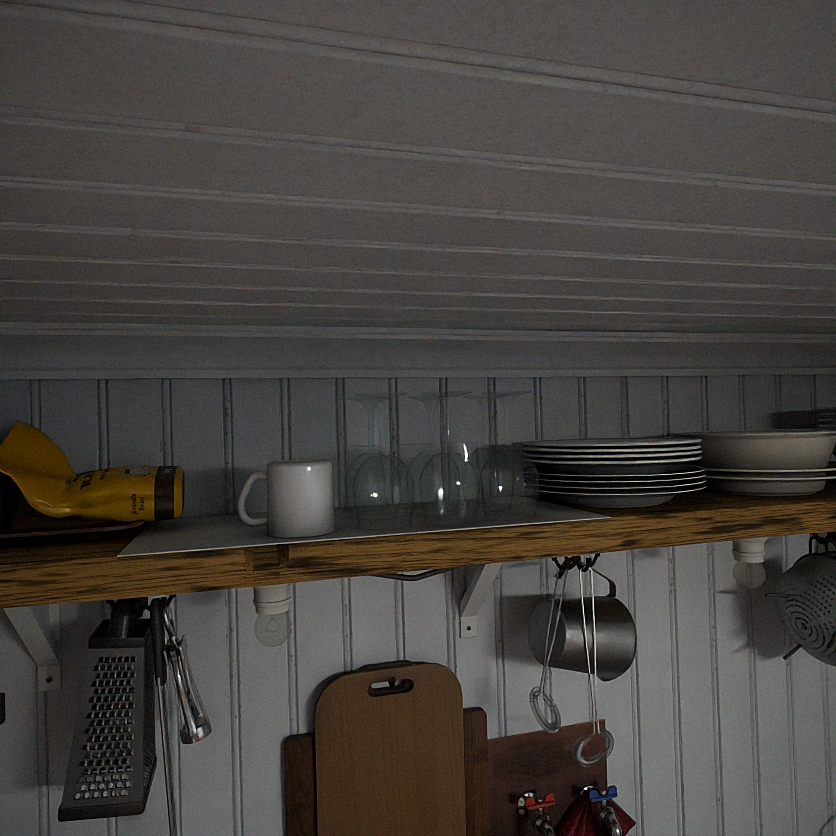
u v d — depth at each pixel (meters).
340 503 1.013
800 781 1.243
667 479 0.907
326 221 0.465
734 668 1.208
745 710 1.212
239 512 0.744
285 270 0.604
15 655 0.883
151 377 0.930
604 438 1.113
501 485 1.086
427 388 1.054
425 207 0.444
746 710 1.213
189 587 0.668
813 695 1.257
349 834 0.973
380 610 1.024
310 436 1.001
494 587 1.082
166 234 0.489
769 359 1.225
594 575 1.132
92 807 0.720
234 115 0.305
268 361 0.967
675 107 0.311
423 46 0.258
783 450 0.961
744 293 0.783
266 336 0.923
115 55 0.255
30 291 0.658
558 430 1.119
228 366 0.952
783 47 0.263
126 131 0.319
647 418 1.168
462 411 1.070
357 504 1.018
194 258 0.552
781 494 0.983
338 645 1.005
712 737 1.190
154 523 0.877
